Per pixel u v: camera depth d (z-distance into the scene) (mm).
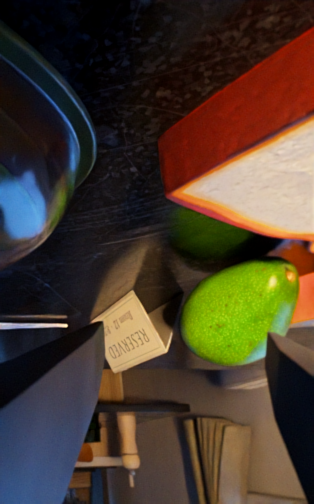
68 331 490
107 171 213
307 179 178
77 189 227
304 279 351
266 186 182
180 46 151
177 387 1893
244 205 195
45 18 139
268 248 302
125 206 244
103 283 355
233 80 166
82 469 2540
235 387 1276
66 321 453
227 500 1326
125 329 401
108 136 190
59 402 99
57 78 138
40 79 138
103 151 199
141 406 1444
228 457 1320
